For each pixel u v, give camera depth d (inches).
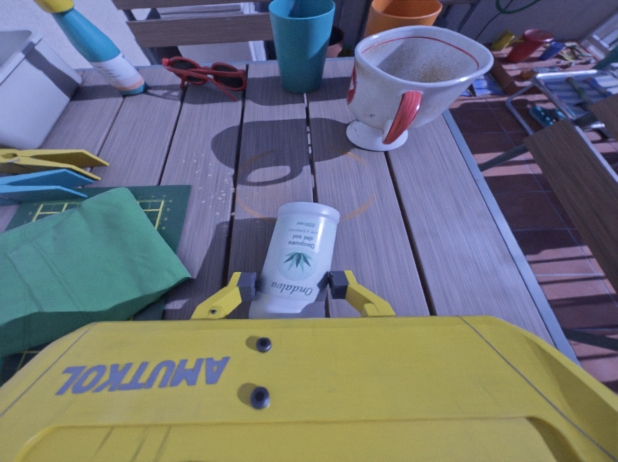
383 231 7.51
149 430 2.27
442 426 2.28
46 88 9.94
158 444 2.16
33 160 7.96
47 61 10.00
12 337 6.01
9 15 15.47
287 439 2.19
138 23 19.59
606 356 27.93
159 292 6.29
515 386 2.57
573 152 12.22
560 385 2.55
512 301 6.41
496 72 52.56
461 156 8.83
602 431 2.12
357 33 52.78
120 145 9.69
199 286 6.88
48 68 10.04
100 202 7.54
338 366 2.82
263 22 19.94
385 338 3.21
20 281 6.75
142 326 3.48
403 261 7.03
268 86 11.21
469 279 6.72
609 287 31.52
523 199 38.24
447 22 46.81
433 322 3.49
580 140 11.98
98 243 7.14
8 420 2.30
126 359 2.94
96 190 8.49
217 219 7.91
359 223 7.67
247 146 9.43
